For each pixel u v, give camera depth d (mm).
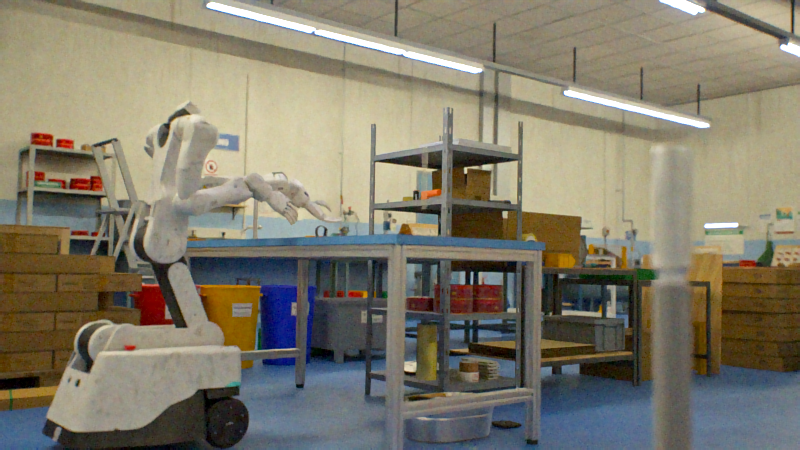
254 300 5244
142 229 3015
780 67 11996
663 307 1264
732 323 5946
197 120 2893
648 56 11483
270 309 5433
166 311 4847
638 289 4805
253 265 9333
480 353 4441
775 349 5694
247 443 3026
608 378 5090
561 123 13037
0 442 2995
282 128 9643
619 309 13892
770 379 5249
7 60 7717
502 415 3709
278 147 9599
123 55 8431
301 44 9855
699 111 13064
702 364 5443
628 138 14218
